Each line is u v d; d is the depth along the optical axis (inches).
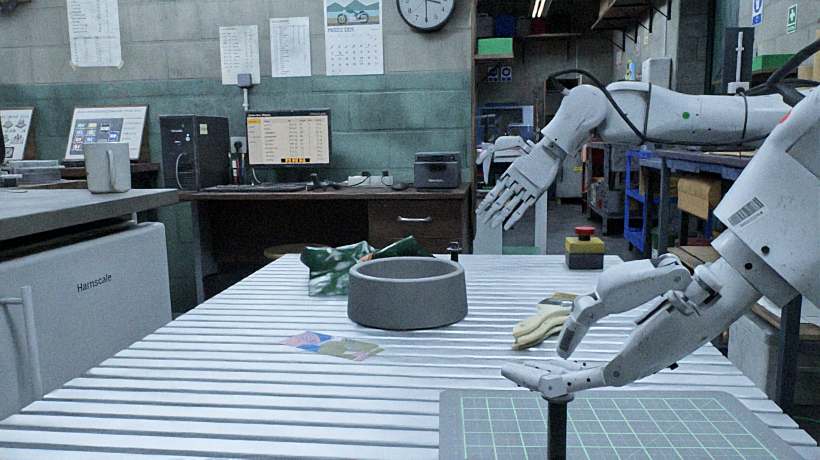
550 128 43.31
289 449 21.68
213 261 131.39
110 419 24.27
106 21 133.80
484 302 40.53
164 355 31.41
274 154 126.25
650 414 23.62
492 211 45.90
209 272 129.61
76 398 26.35
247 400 25.82
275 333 34.66
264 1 128.51
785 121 13.86
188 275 140.11
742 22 161.13
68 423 23.99
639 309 38.16
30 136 138.22
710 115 40.25
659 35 246.14
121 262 44.08
